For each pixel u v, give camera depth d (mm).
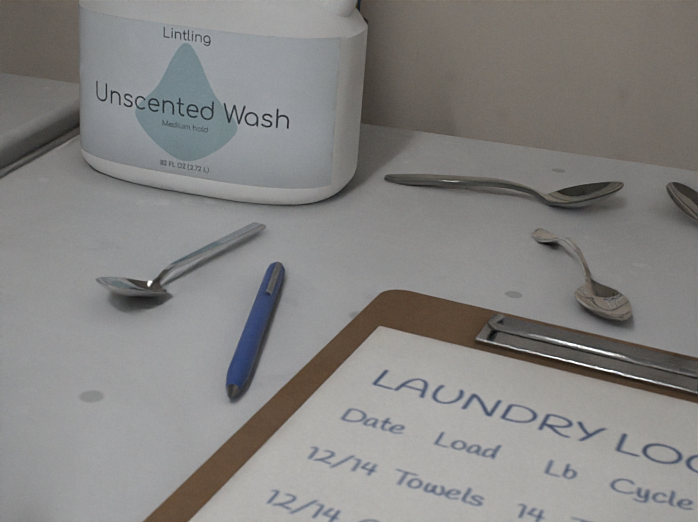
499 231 708
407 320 574
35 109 880
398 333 557
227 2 673
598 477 452
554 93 988
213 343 545
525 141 1009
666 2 938
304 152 705
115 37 704
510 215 736
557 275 651
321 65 687
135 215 690
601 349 534
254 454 450
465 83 1005
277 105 691
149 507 422
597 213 751
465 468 451
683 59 951
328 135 708
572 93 984
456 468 451
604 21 956
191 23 684
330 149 713
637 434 484
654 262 679
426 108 1022
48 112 876
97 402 488
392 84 1022
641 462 464
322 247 664
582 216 744
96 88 725
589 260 675
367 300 602
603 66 969
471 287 627
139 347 536
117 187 733
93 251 636
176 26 687
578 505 433
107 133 731
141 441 462
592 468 457
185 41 688
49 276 601
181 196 726
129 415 480
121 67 709
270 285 583
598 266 667
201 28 683
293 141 700
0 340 533
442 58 1002
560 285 638
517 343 552
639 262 677
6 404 481
